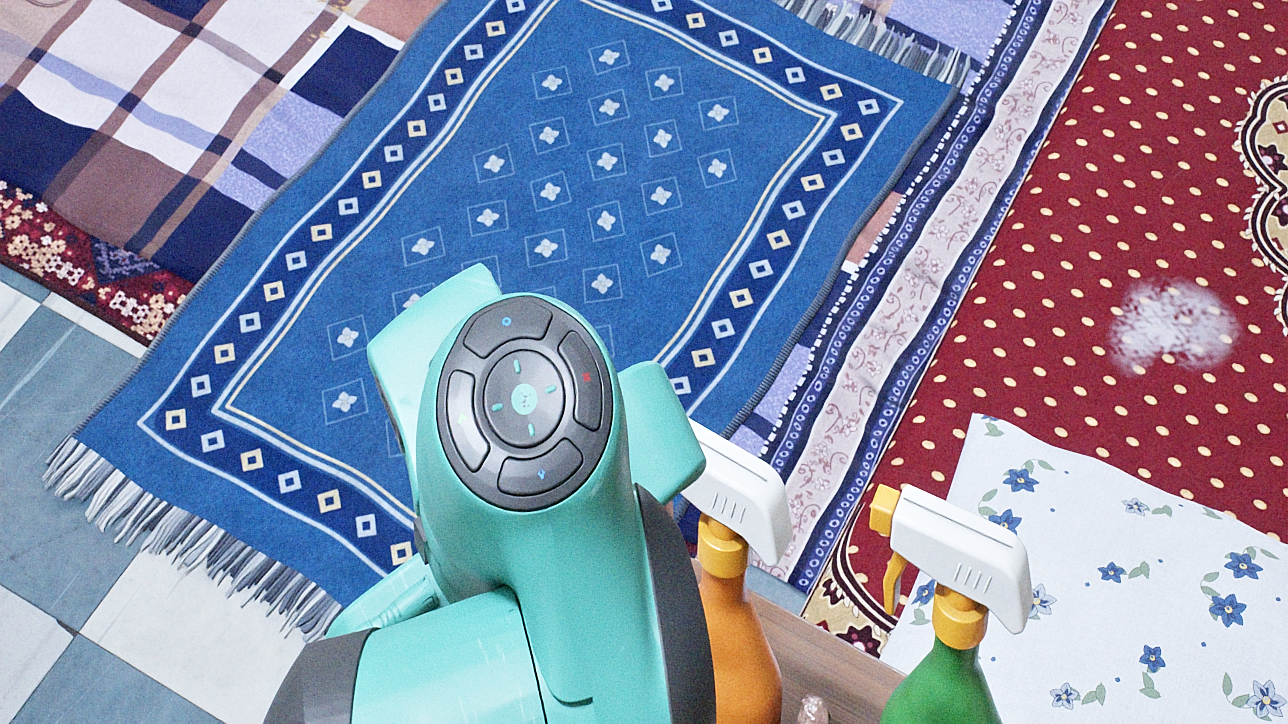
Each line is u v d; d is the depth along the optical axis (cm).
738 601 140.8
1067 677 184.4
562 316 91.6
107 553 262.4
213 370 278.3
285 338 281.7
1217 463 215.1
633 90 310.1
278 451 271.2
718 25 318.5
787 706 154.5
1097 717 182.1
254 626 256.8
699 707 92.8
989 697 140.0
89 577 260.3
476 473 89.3
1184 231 233.3
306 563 261.6
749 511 135.2
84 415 274.6
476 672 91.4
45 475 268.2
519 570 90.3
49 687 251.2
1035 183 238.4
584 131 305.0
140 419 273.9
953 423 217.3
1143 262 230.6
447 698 90.9
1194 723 181.5
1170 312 226.5
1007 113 310.0
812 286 289.1
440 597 108.7
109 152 300.9
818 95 310.4
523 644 91.9
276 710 92.3
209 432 272.8
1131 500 197.6
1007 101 311.4
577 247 292.2
